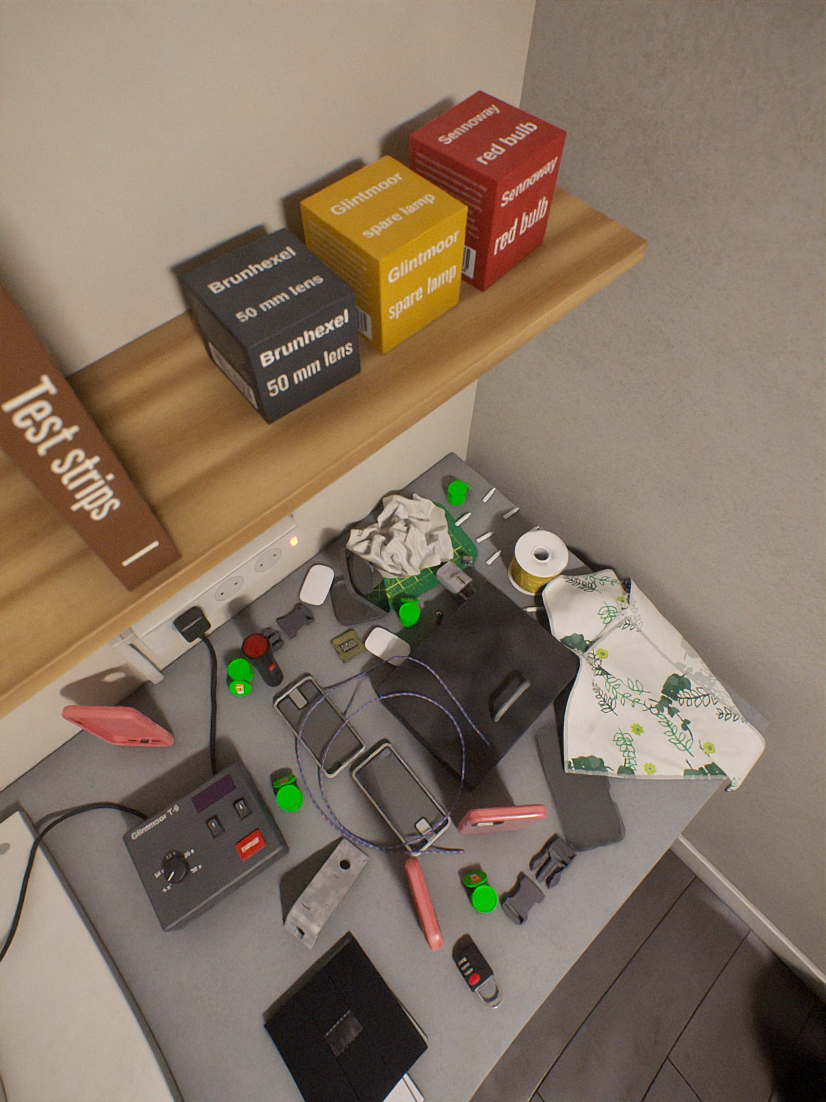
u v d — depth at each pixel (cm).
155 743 84.8
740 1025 138.0
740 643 88.7
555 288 54.4
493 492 104.4
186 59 40.6
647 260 63.4
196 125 43.5
